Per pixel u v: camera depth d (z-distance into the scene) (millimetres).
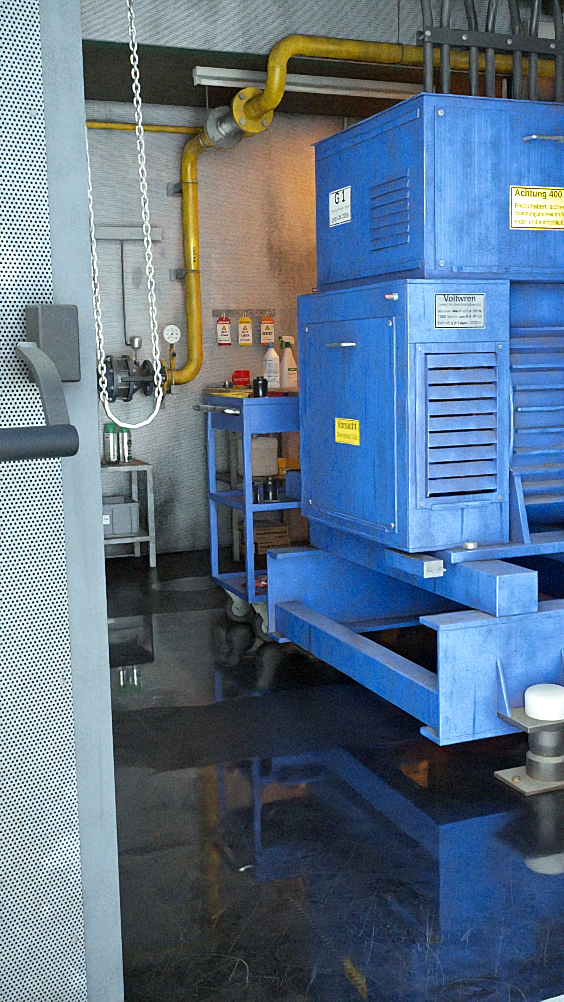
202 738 3011
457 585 2818
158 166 5652
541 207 2849
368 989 1805
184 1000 1785
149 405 5772
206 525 5964
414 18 4586
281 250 5954
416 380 2745
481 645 2645
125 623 4340
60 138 1134
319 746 2929
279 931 1993
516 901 2082
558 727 2592
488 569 2721
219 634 4135
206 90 5133
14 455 1018
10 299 1115
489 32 2947
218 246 5819
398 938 1960
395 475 2834
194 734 3044
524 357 2930
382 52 4448
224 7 4279
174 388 5494
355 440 3040
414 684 2777
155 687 3487
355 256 3106
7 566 1138
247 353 5945
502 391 2843
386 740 2963
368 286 2910
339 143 3153
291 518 6150
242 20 4311
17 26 1094
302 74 5085
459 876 2186
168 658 3820
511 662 2684
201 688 3466
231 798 2597
